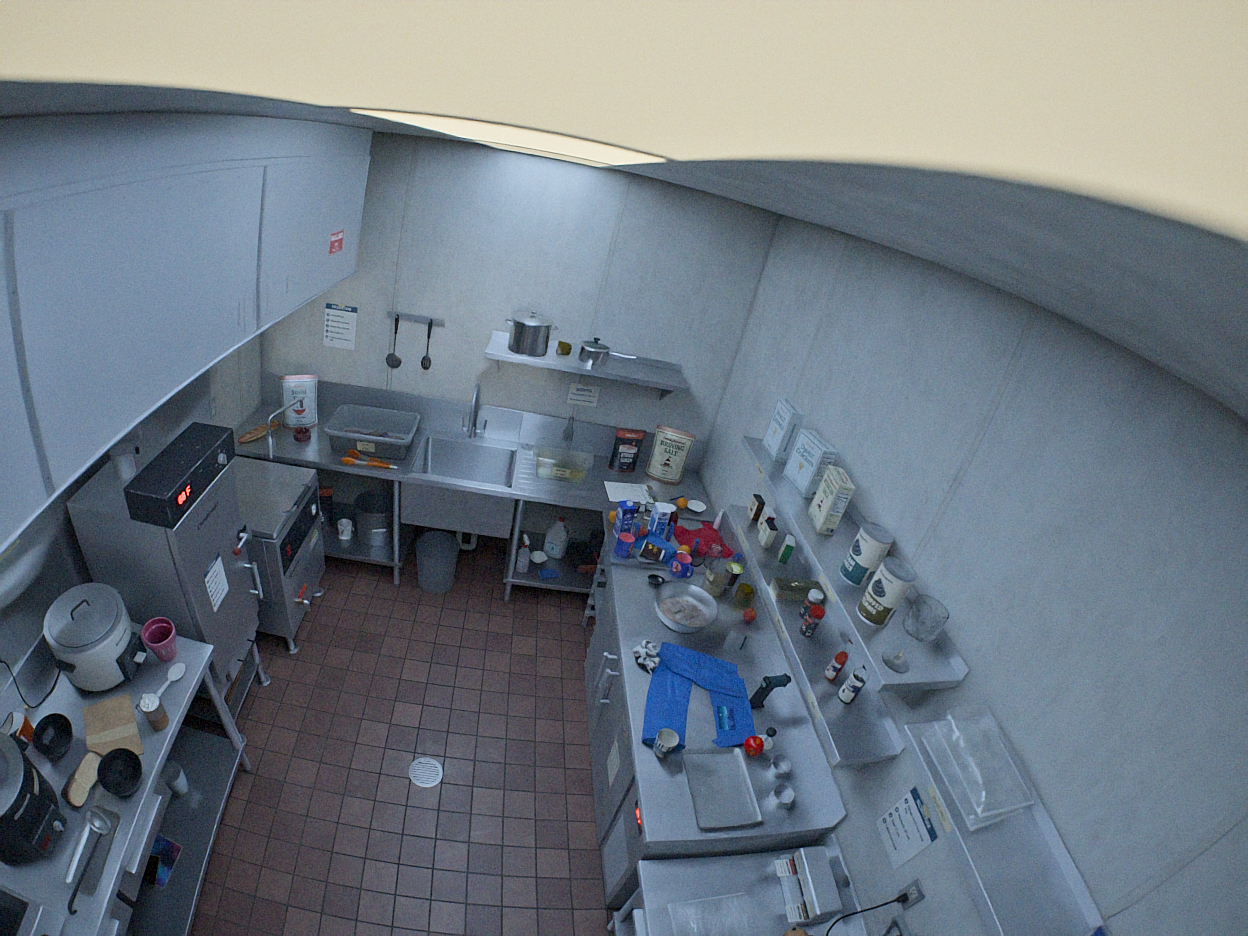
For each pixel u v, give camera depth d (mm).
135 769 1157
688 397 3663
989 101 105
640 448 3797
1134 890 640
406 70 293
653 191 2971
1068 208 157
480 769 2530
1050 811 946
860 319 2181
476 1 135
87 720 1190
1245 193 61
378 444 3031
